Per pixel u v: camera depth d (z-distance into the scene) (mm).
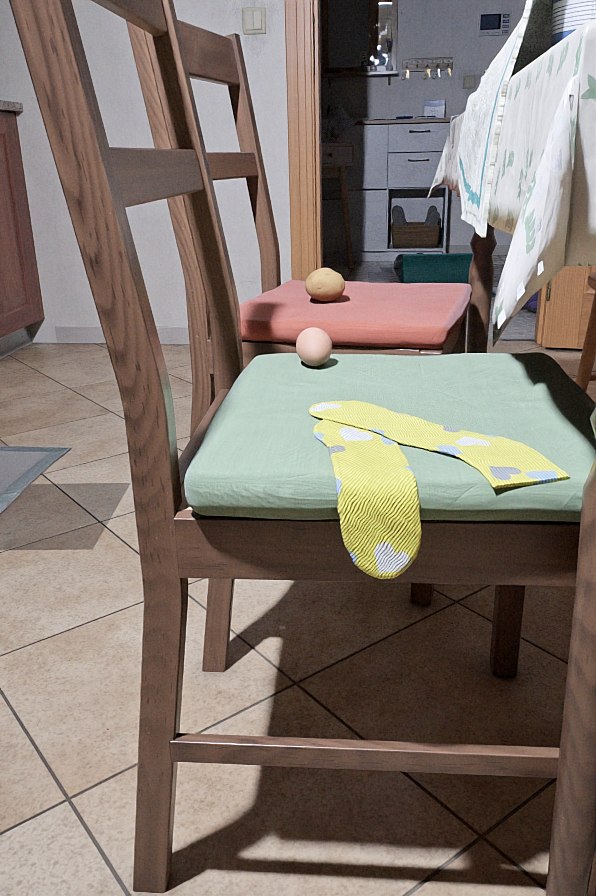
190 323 1217
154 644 667
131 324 567
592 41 367
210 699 1052
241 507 590
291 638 1181
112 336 571
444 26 5041
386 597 1284
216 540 617
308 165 2767
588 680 552
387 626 1205
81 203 538
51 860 816
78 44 515
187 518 613
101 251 549
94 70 2760
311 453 622
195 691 1069
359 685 1073
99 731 998
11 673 1116
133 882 775
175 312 3041
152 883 772
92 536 1517
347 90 5255
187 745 702
